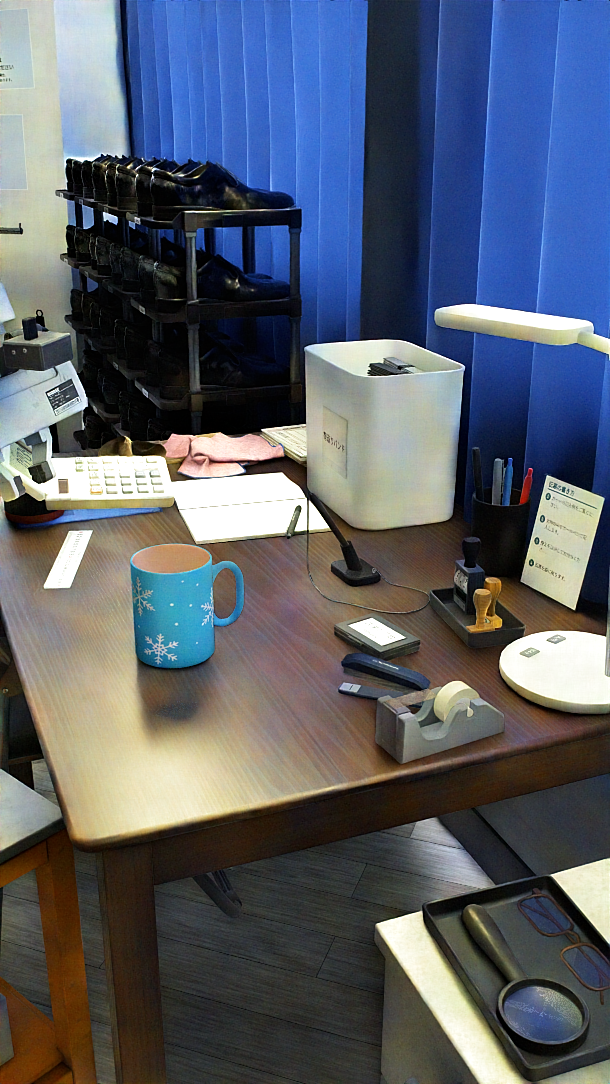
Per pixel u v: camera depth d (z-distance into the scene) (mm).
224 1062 1611
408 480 1670
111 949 1041
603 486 1381
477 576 1369
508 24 1449
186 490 1857
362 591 1471
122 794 1026
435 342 1759
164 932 1875
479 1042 875
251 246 2487
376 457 1637
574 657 1237
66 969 1292
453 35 1588
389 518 1683
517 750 1109
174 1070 1597
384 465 1646
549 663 1224
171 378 2277
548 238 1418
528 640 1282
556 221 1405
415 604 1432
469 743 1112
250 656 1292
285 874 2023
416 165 1798
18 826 1210
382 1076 1082
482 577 1372
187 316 2193
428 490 1690
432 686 1224
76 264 3005
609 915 1017
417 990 932
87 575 1521
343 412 1662
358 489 1665
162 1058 1114
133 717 1159
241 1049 1635
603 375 1449
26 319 893
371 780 1052
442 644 1323
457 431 1679
